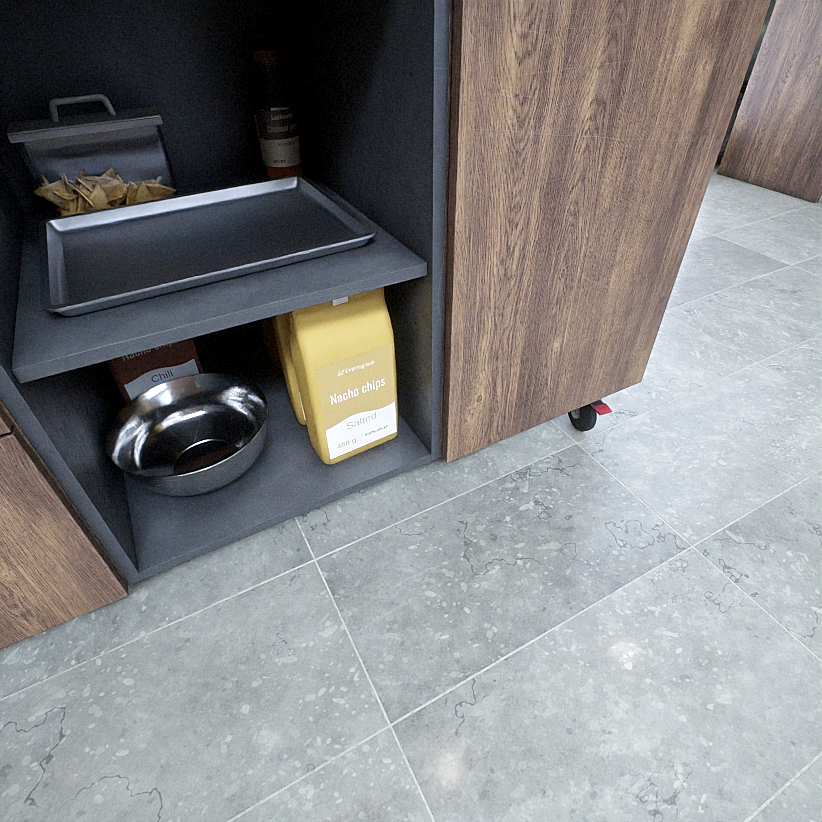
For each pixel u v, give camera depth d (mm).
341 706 742
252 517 815
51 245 723
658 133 709
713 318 1510
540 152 636
